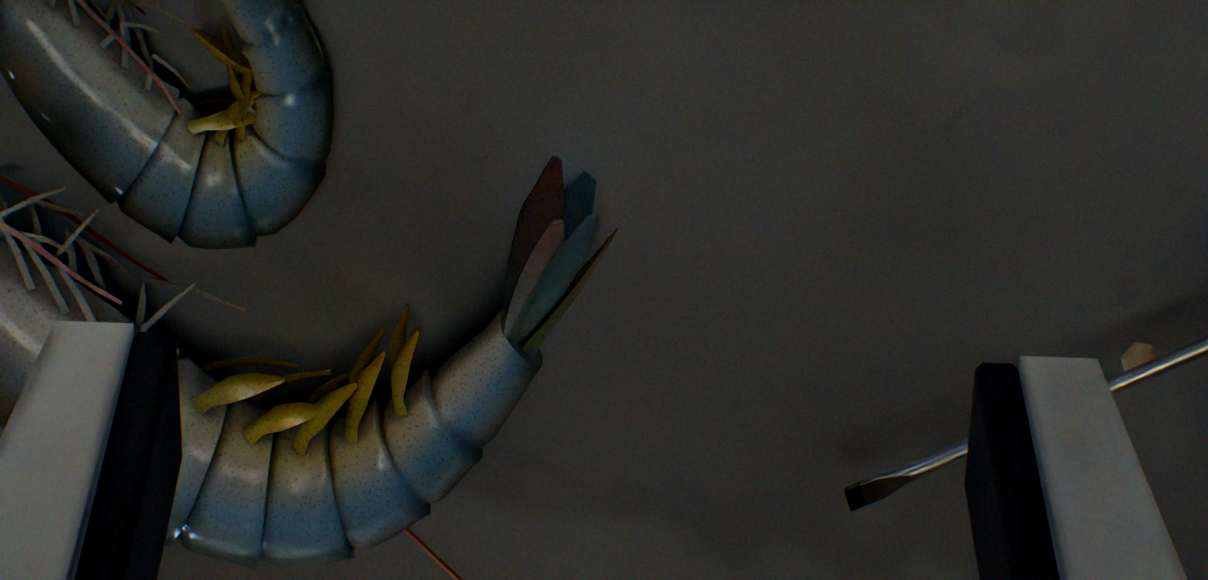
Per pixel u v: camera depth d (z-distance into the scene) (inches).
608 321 17.65
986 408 4.43
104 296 17.32
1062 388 4.45
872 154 17.12
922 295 17.55
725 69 16.88
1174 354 17.08
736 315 17.63
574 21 16.75
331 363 17.81
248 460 17.41
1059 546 4.11
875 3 16.68
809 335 17.68
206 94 16.99
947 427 17.97
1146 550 4.10
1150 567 4.07
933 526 18.30
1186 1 16.65
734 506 18.25
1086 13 16.69
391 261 17.48
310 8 16.73
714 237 17.38
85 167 16.66
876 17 16.72
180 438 4.58
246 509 17.49
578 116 17.03
